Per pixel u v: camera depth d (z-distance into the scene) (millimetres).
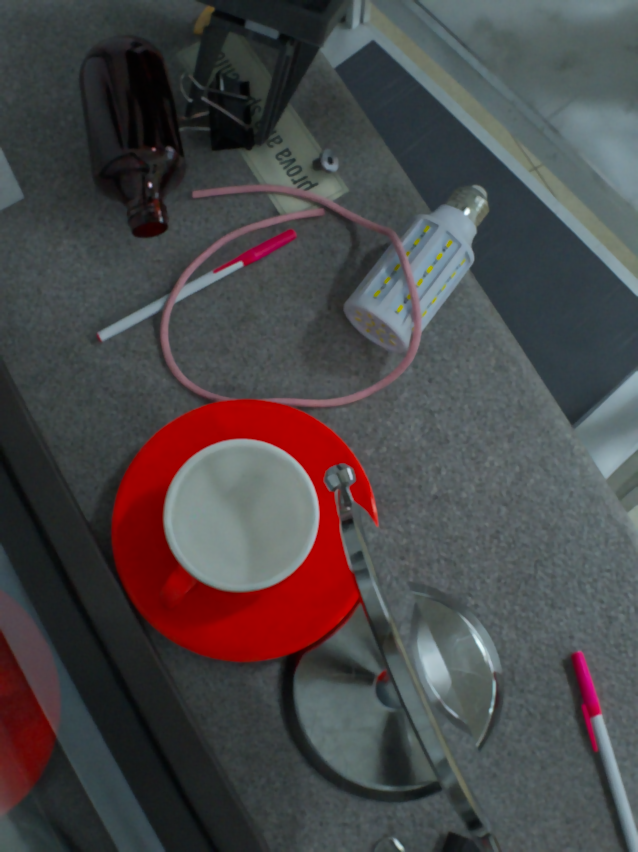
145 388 778
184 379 775
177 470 752
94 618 712
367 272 803
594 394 1570
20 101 836
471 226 775
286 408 754
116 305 794
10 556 728
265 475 739
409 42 1999
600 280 1615
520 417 777
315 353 787
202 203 815
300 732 712
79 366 782
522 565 751
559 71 822
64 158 823
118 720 702
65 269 800
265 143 828
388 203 817
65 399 775
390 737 705
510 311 1600
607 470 1646
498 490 764
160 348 786
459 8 835
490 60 824
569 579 749
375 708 708
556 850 703
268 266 803
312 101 838
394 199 818
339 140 830
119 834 570
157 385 779
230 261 791
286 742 719
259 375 782
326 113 836
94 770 605
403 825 706
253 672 730
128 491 740
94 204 814
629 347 1589
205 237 808
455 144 1667
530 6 837
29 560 727
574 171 830
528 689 729
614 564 752
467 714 712
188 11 858
